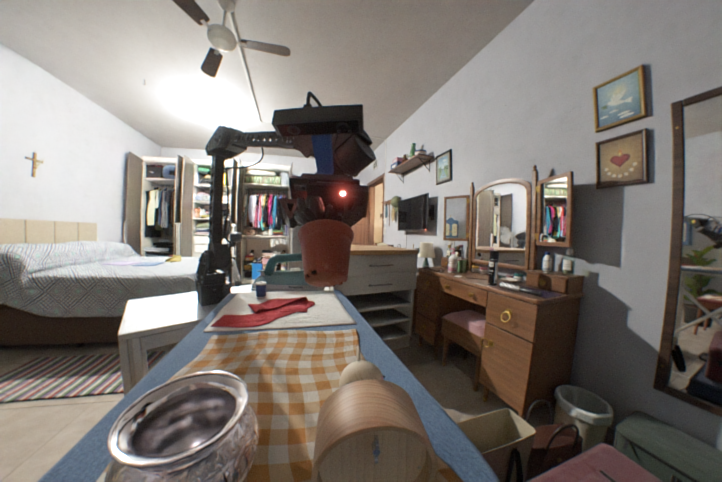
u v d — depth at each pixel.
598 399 0.873
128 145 3.038
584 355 1.020
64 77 1.892
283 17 1.471
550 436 0.740
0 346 1.347
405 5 1.366
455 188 2.100
